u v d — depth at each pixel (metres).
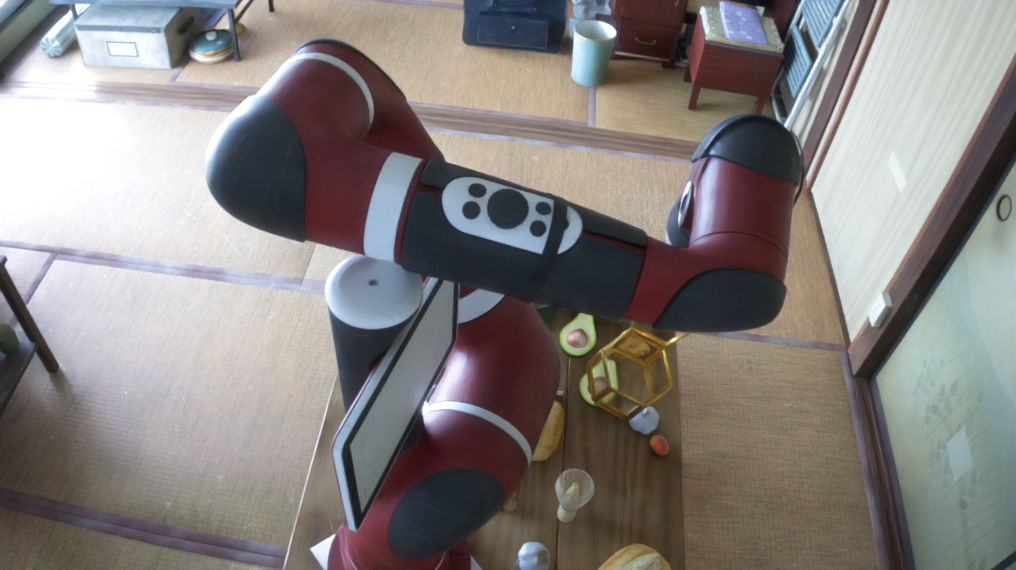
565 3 3.190
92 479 1.861
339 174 0.584
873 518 1.969
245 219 0.612
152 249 2.418
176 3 2.906
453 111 3.031
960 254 1.837
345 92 0.668
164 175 2.662
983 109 1.698
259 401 2.077
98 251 2.393
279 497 1.892
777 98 3.320
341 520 1.139
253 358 2.170
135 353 2.140
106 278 2.318
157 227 2.486
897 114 2.186
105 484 1.857
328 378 2.148
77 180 2.616
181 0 2.907
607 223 0.595
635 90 3.248
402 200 0.583
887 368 2.181
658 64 3.417
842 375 2.298
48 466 1.868
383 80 0.731
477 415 0.824
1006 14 1.593
